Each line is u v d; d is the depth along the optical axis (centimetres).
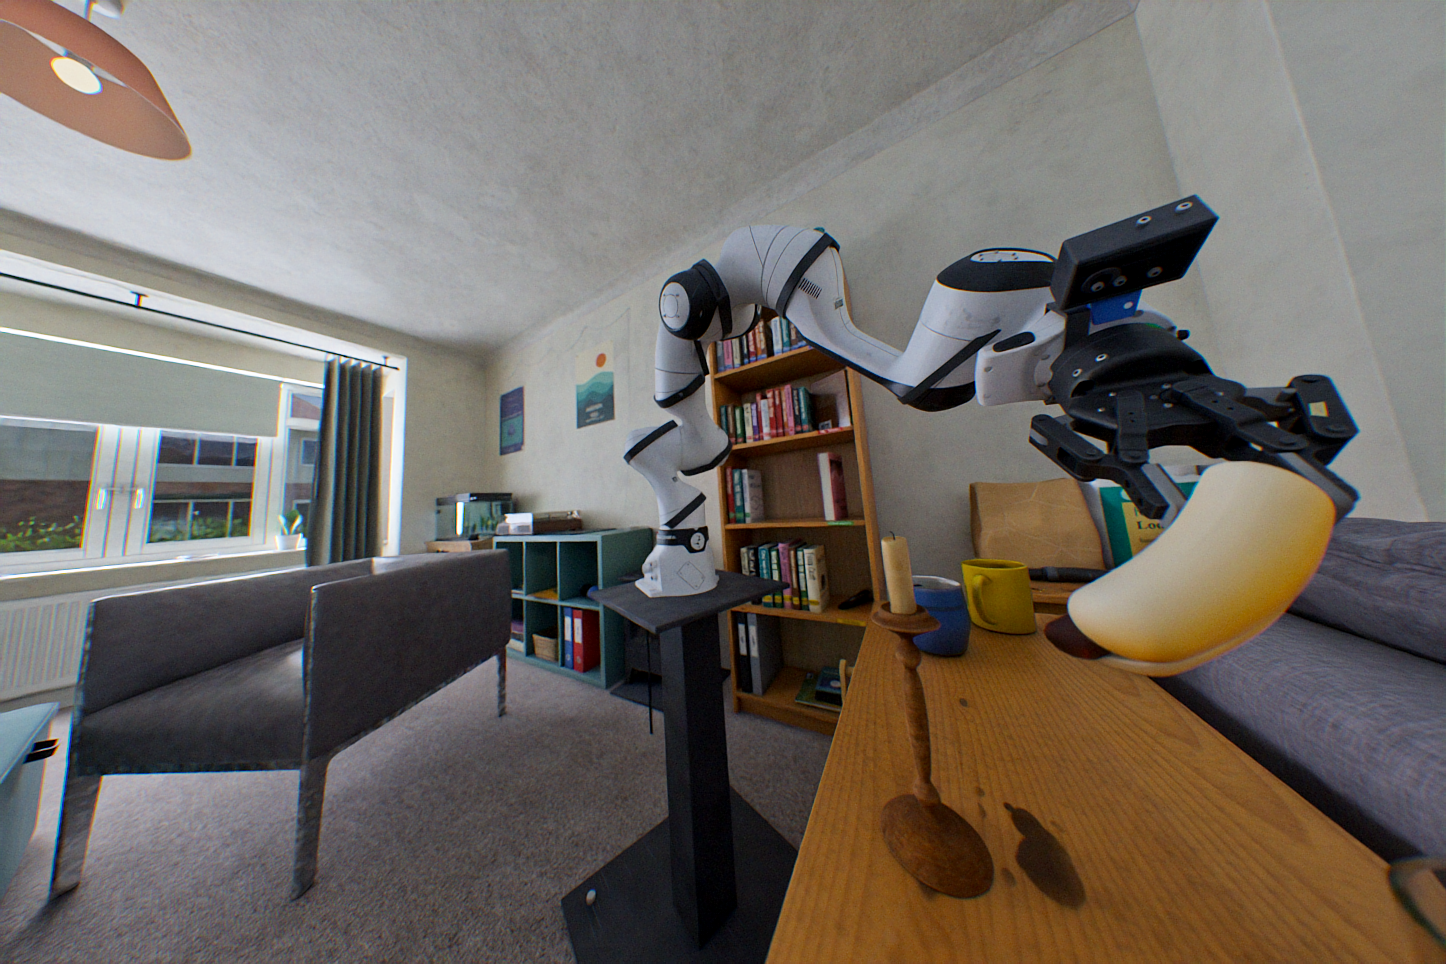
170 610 94.7
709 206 171.7
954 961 14.9
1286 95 70.8
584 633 169.0
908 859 18.8
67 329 187.2
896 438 133.0
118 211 152.7
